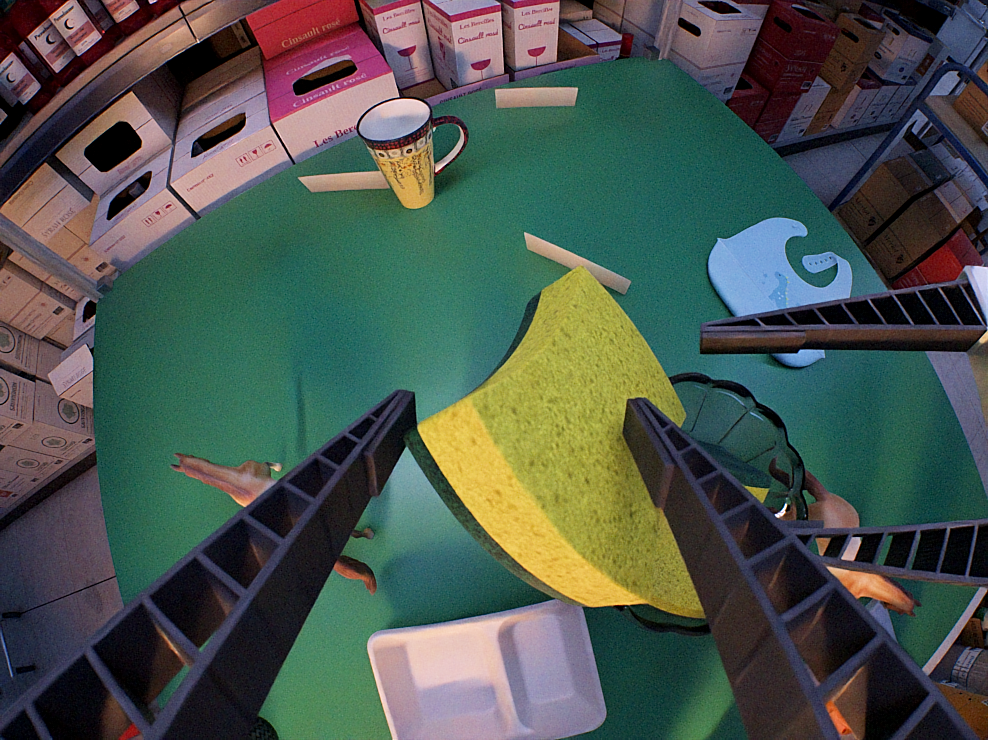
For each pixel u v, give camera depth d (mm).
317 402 489
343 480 64
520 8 588
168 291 573
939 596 324
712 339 105
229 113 639
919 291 78
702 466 69
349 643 390
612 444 98
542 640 383
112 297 588
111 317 571
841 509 291
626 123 627
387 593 410
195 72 872
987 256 1316
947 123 560
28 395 791
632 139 611
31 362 834
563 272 527
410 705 351
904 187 845
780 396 453
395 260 550
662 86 669
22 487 978
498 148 615
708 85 911
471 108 658
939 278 842
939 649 294
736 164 588
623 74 685
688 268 520
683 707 340
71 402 988
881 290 494
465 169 602
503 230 555
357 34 689
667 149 601
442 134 636
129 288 589
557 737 305
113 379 526
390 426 83
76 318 896
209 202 669
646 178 579
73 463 1085
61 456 1008
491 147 616
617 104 647
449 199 582
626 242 539
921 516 372
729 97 999
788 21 789
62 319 901
